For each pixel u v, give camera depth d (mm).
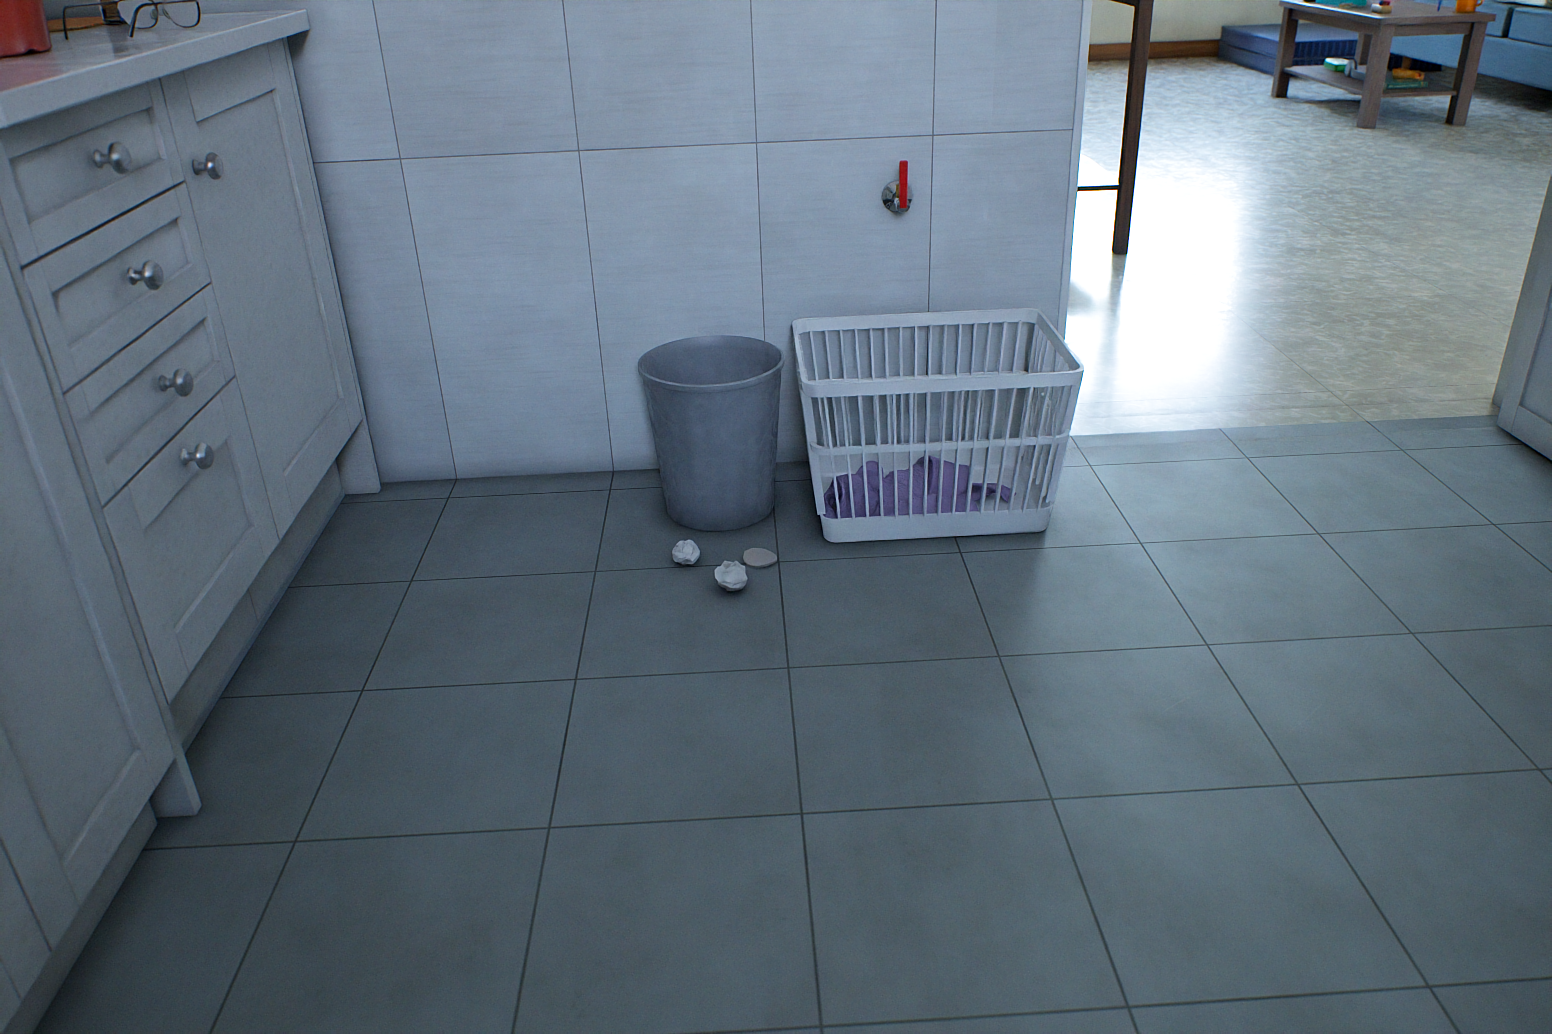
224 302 1586
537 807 1427
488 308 2103
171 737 1383
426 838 1386
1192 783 1425
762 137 1987
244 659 1732
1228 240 3561
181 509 1453
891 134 1995
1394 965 1175
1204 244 3531
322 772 1498
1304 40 6396
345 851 1370
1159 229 3699
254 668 1711
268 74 1777
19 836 1075
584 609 1824
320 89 1920
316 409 1933
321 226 1979
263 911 1291
